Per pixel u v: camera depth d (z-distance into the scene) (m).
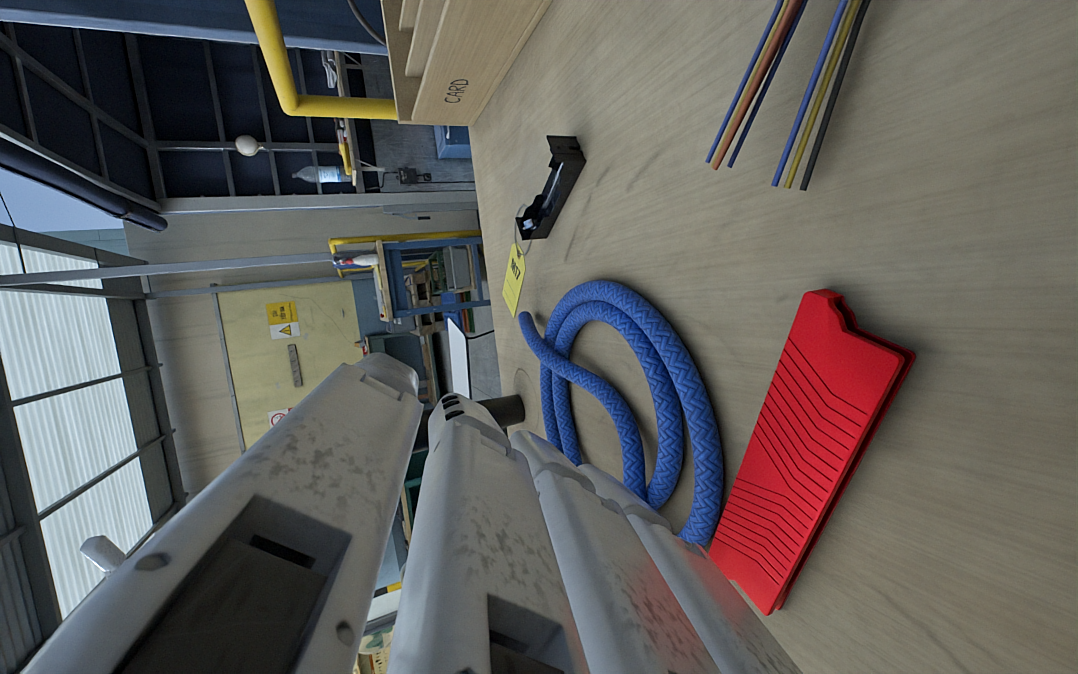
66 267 3.531
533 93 0.314
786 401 0.152
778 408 0.155
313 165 2.603
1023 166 0.097
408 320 4.294
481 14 0.275
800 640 0.171
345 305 5.364
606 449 0.291
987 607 0.115
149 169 2.300
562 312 0.297
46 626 2.719
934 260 0.114
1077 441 0.096
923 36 0.110
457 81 0.355
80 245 3.582
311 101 0.940
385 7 0.408
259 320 5.022
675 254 0.203
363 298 5.440
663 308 0.217
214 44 2.395
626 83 0.218
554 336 0.321
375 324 5.505
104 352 3.874
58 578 2.941
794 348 0.146
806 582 0.164
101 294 3.754
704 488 0.191
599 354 0.281
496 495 0.054
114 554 0.329
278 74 0.791
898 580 0.134
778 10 0.125
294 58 2.542
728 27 0.160
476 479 0.055
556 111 0.287
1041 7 0.092
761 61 0.129
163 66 2.312
